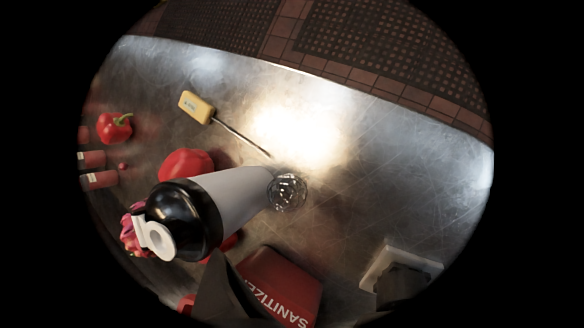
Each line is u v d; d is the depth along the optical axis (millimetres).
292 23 1117
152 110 355
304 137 233
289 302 190
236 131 274
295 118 235
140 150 390
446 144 172
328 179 227
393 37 901
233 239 273
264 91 248
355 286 228
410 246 196
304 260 254
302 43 1106
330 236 235
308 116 228
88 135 539
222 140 287
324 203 233
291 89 232
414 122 183
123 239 269
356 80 1017
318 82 218
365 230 216
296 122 235
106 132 338
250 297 67
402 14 859
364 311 226
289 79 232
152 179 382
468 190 166
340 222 227
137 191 420
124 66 395
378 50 947
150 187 390
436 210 182
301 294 208
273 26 1174
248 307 63
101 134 346
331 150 222
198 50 288
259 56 1238
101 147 496
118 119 355
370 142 203
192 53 294
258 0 1183
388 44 920
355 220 219
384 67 949
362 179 211
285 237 262
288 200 253
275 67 237
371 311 221
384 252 198
